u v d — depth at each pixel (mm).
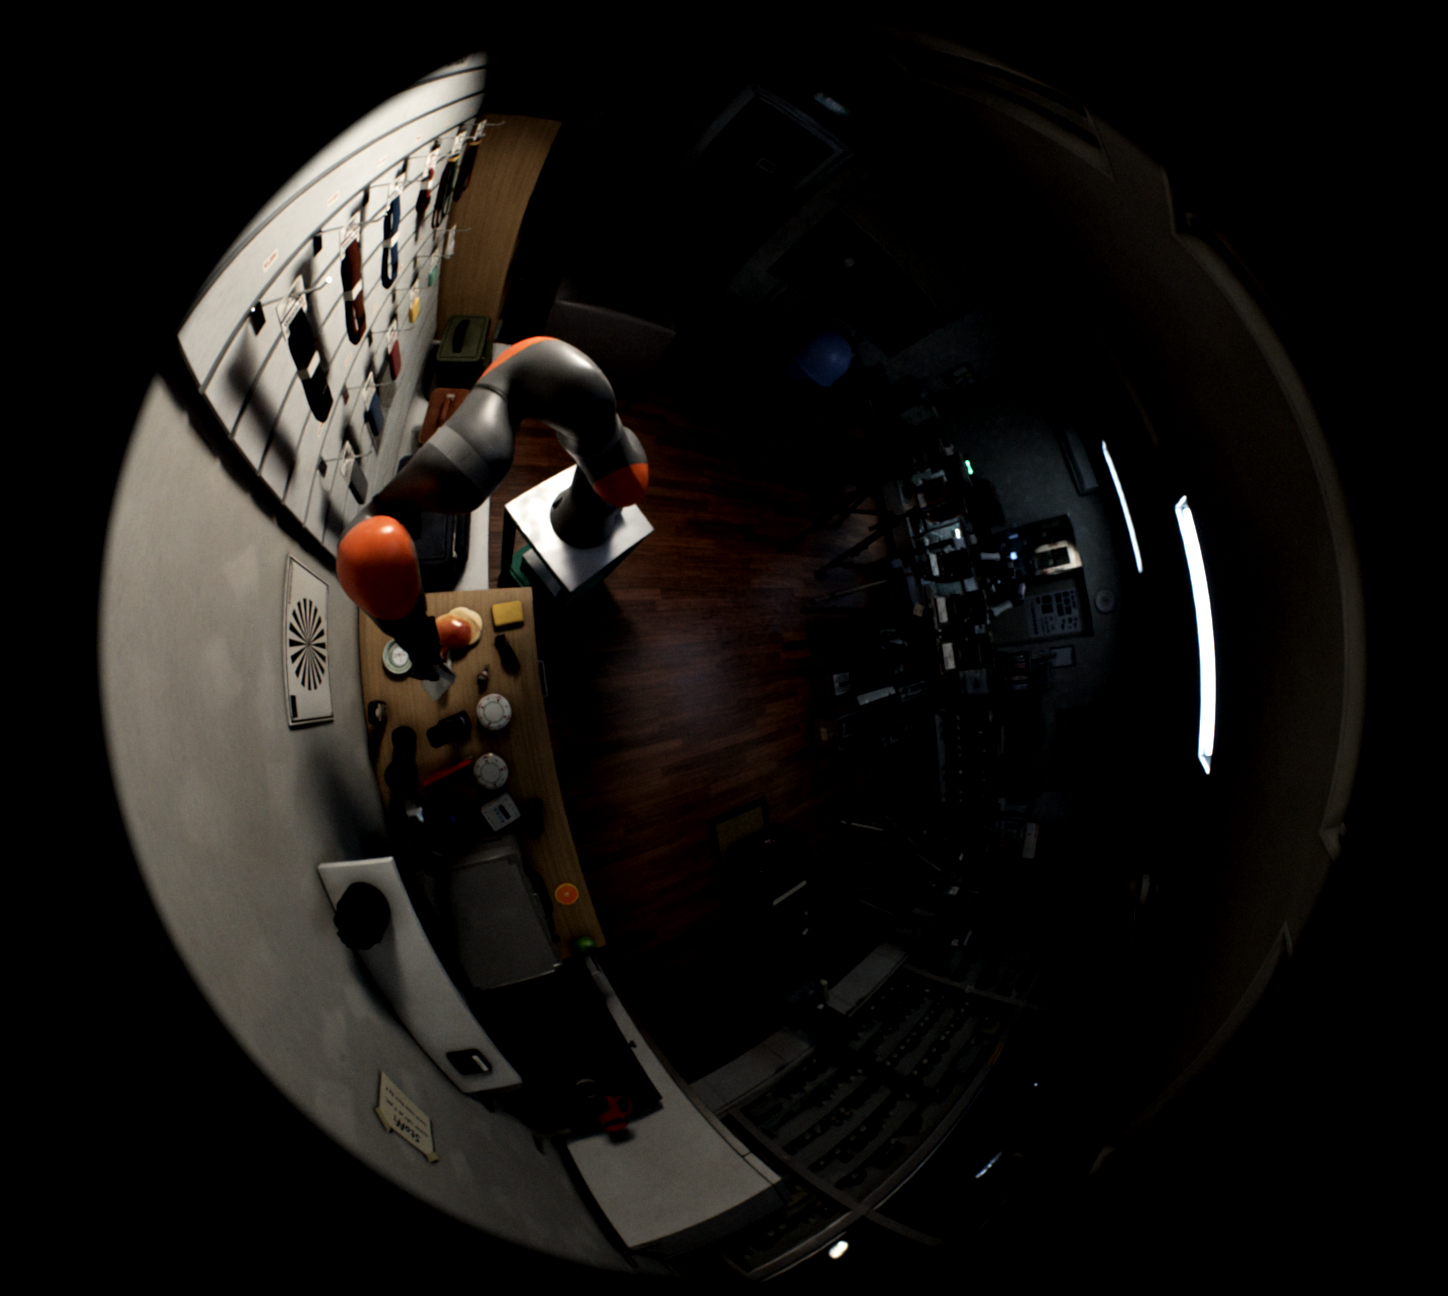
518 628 948
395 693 711
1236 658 479
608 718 1843
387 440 712
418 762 724
